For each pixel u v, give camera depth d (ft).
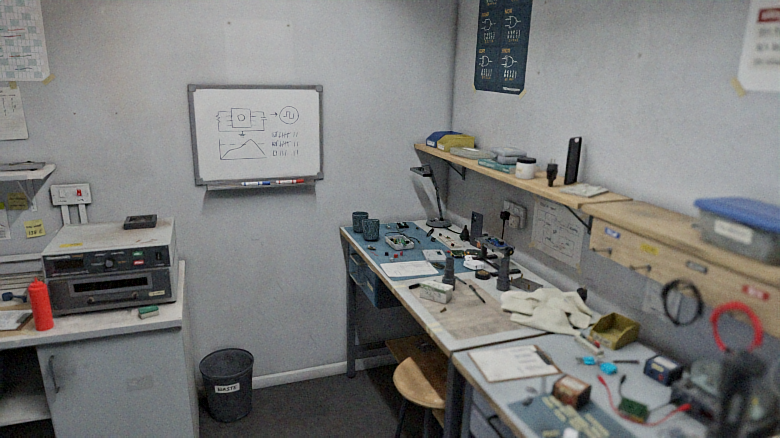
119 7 6.654
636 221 4.338
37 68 6.516
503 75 7.198
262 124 7.692
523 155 6.420
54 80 6.623
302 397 8.696
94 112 6.894
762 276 3.273
